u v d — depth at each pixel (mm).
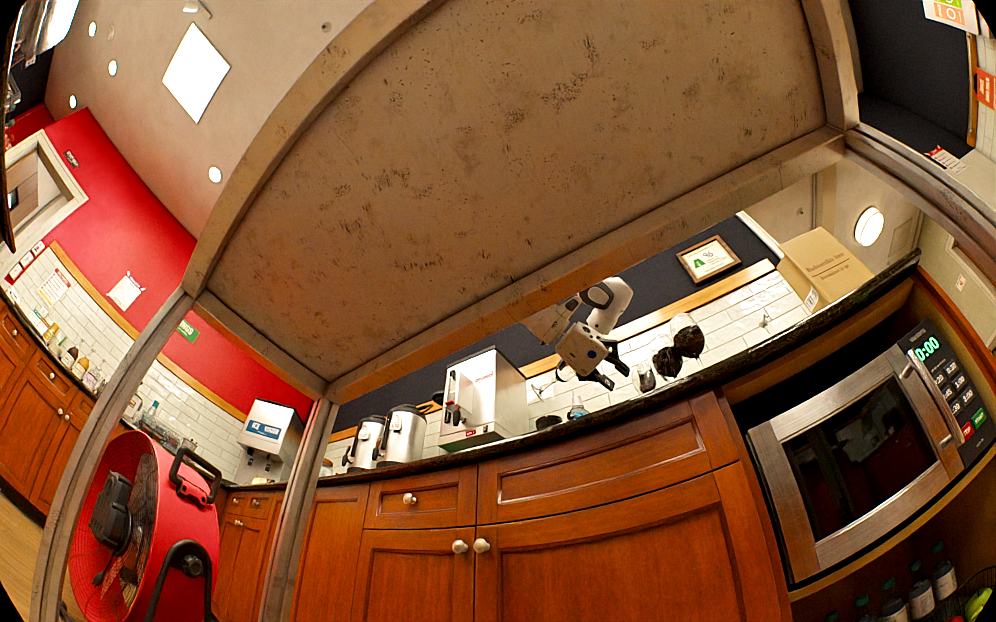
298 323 495
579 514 514
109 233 1425
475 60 257
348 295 455
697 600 311
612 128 300
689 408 525
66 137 882
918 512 172
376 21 198
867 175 1701
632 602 363
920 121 727
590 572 435
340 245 397
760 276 1172
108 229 1416
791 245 658
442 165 332
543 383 1550
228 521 1228
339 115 285
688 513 411
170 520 426
